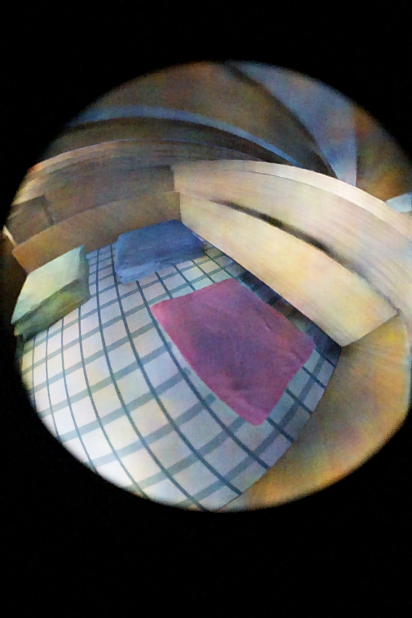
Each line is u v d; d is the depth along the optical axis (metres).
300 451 0.073
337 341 0.203
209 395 0.140
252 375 0.144
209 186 0.493
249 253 0.303
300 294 0.240
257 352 0.167
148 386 0.135
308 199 0.256
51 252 0.219
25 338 0.093
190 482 0.055
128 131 0.069
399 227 0.115
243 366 0.151
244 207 0.418
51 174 0.086
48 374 0.087
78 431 0.057
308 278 0.213
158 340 0.184
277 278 0.270
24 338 0.091
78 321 0.171
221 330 0.183
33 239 0.153
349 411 0.075
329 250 0.273
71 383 0.099
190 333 0.175
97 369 0.130
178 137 0.119
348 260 0.243
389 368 0.067
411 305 0.132
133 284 0.256
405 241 0.119
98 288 0.233
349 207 0.192
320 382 0.154
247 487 0.052
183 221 0.501
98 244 0.337
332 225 0.241
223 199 0.473
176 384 0.145
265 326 0.195
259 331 0.189
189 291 0.261
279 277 0.265
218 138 0.126
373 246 0.183
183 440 0.095
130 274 0.242
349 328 0.176
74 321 0.169
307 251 0.194
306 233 0.302
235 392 0.129
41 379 0.074
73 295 0.172
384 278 0.181
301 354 0.167
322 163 0.122
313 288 0.212
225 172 0.397
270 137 0.094
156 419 0.108
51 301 0.144
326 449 0.054
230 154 0.241
